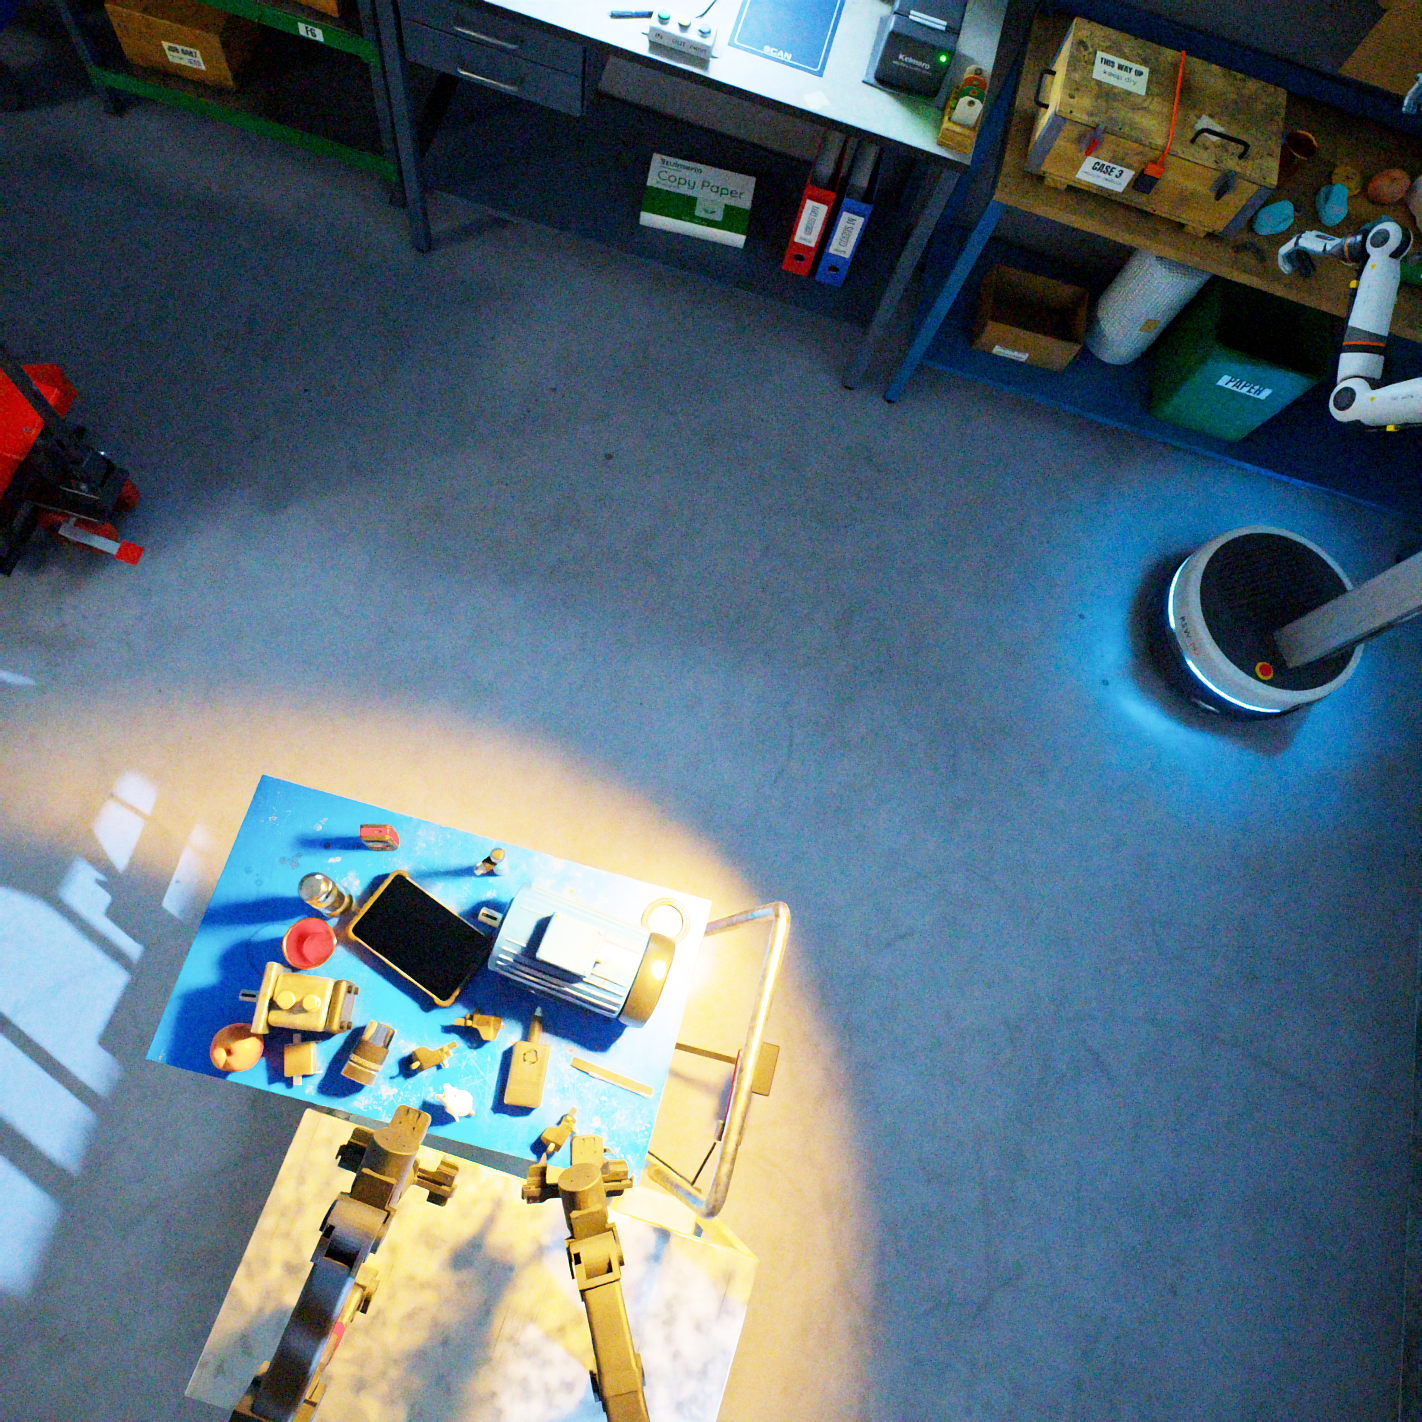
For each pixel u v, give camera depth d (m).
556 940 1.682
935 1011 2.723
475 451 2.975
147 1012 2.441
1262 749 3.090
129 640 2.677
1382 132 2.637
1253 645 2.881
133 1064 2.406
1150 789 2.997
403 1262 1.710
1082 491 3.251
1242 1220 2.691
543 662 2.829
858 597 3.029
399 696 2.743
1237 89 2.341
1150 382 3.184
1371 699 3.196
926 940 2.773
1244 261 2.444
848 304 3.047
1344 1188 2.755
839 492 3.118
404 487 2.911
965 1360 2.497
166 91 2.970
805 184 3.147
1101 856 2.916
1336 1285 2.680
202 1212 2.344
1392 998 2.928
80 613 2.677
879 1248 2.539
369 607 2.798
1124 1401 2.525
